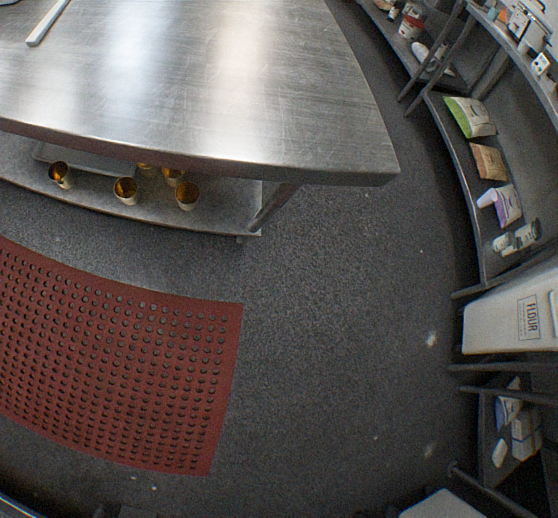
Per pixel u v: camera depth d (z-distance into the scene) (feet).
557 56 1.391
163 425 1.206
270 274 2.760
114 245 2.983
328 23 1.685
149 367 1.850
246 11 1.720
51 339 1.932
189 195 2.779
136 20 1.587
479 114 3.141
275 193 1.763
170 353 2.027
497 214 1.944
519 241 1.270
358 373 1.526
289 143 0.967
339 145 0.958
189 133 0.991
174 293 2.590
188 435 1.090
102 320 2.229
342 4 8.651
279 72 1.268
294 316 2.330
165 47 1.383
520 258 1.223
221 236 3.147
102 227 3.146
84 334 2.058
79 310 2.281
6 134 3.216
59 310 2.248
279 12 1.742
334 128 1.021
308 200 3.502
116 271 2.736
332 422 0.977
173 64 1.282
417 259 2.585
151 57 1.318
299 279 2.683
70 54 1.327
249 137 0.985
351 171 0.875
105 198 2.712
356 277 2.597
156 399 1.515
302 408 1.300
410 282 2.349
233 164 0.926
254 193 2.829
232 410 1.414
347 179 0.919
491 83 3.441
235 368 1.880
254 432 1.094
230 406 1.464
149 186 2.858
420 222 3.021
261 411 1.363
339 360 1.762
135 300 2.466
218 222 2.581
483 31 3.812
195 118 1.045
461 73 4.707
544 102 1.149
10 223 2.976
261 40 1.467
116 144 0.954
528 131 2.231
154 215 2.613
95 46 1.381
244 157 0.921
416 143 4.189
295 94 1.160
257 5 1.800
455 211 3.008
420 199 3.320
